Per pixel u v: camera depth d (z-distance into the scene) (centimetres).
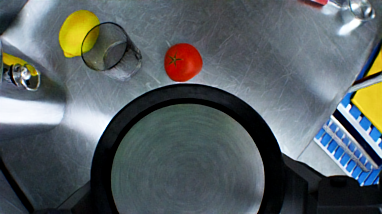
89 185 8.0
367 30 37.4
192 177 7.7
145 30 41.8
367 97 54.7
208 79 39.5
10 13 44.6
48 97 34.0
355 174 92.5
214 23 40.6
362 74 57.3
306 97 37.4
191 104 8.3
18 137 31.0
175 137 8.0
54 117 37.3
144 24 42.0
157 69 40.6
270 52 39.0
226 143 7.9
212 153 7.8
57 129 41.3
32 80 29.4
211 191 7.5
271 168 7.5
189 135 8.0
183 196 7.5
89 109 41.1
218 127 8.0
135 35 41.9
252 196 7.4
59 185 39.9
